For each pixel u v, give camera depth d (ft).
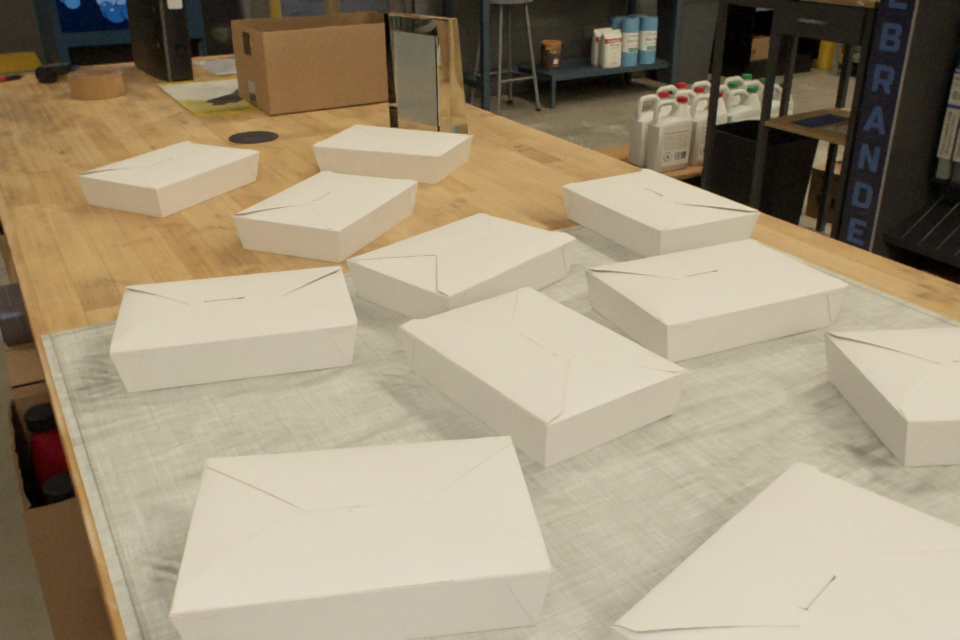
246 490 1.955
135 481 2.269
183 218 4.125
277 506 1.902
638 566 1.966
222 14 13.952
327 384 2.708
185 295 2.901
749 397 2.619
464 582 1.715
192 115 6.053
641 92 19.811
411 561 1.744
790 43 11.391
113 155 5.131
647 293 2.898
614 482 2.246
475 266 3.121
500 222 3.535
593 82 20.792
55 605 3.269
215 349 2.663
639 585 1.913
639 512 2.137
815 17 9.493
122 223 4.067
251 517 1.874
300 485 1.967
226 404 2.607
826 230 11.662
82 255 3.708
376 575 1.715
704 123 12.468
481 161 4.970
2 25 14.764
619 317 3.001
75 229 3.997
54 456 3.730
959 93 8.630
